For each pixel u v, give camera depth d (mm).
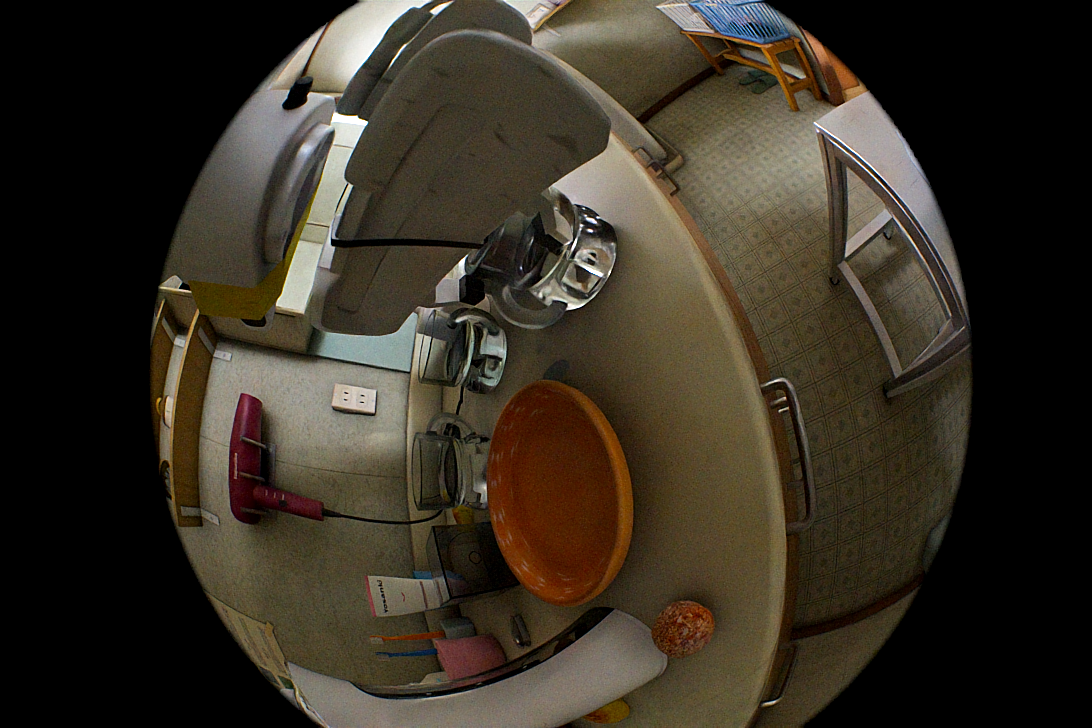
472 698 51
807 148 407
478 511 306
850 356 416
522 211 104
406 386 484
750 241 705
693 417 120
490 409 308
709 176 828
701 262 128
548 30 522
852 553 266
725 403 107
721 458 104
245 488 142
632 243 167
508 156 67
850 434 393
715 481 104
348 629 199
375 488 371
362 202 61
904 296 210
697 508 108
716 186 805
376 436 408
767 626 56
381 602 187
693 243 138
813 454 487
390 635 248
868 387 355
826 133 104
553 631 165
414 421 456
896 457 226
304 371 335
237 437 153
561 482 175
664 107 1017
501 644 229
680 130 937
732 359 107
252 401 197
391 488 392
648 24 422
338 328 129
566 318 214
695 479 113
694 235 356
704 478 109
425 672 238
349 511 320
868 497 287
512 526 211
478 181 75
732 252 767
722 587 84
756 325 693
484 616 272
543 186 85
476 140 58
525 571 175
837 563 299
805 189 480
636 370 153
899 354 251
